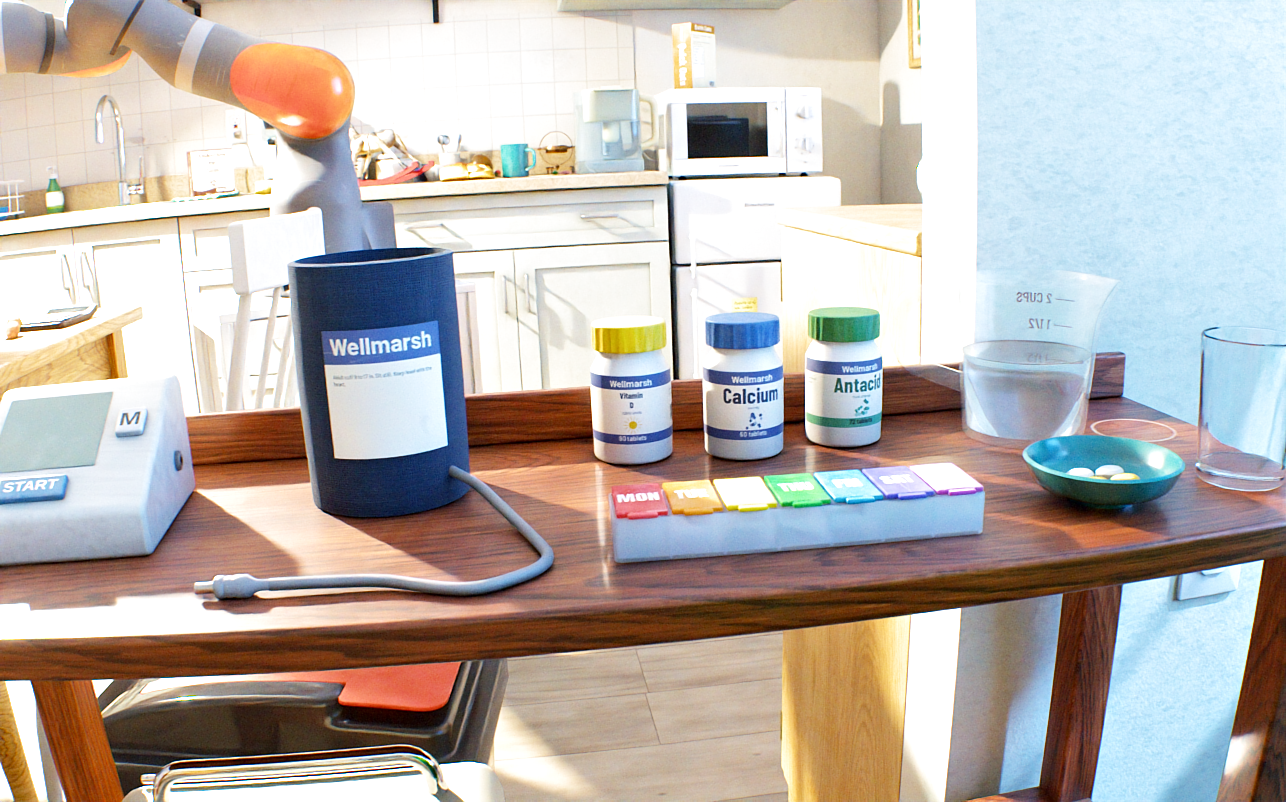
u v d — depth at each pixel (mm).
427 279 543
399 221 2785
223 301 1766
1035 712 846
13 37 1528
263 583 450
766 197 2931
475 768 639
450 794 608
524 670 1949
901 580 456
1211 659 867
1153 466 546
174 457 564
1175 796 901
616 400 626
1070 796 798
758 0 3179
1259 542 485
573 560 489
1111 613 760
